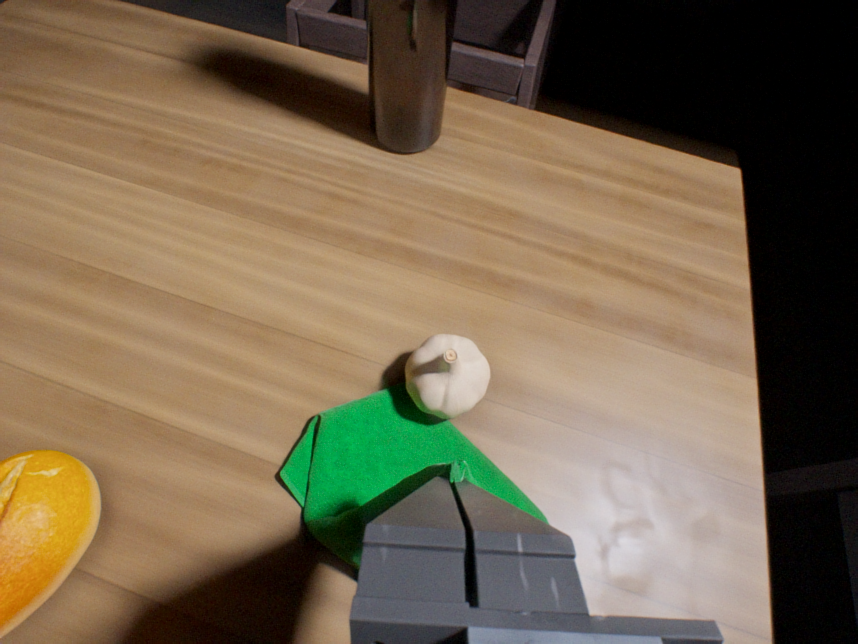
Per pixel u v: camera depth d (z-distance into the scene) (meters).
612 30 2.120
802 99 1.964
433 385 0.284
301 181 0.421
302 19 0.626
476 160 0.456
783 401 1.193
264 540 0.269
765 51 2.155
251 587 0.257
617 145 0.488
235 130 0.449
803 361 1.263
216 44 0.521
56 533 0.230
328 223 0.398
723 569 0.282
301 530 0.274
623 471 0.309
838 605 0.953
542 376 0.340
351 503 0.278
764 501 0.307
